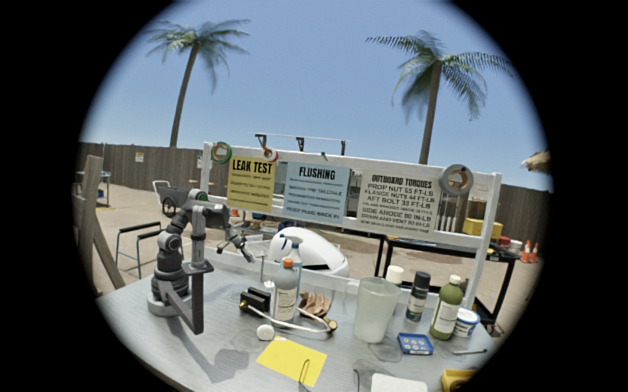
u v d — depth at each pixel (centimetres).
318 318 73.1
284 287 68.7
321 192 98.7
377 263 247.8
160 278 66.8
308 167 99.2
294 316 78.3
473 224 462.2
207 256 116.6
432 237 89.3
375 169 92.7
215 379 46.9
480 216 514.3
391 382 50.2
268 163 103.5
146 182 753.4
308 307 81.3
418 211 89.8
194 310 46.4
